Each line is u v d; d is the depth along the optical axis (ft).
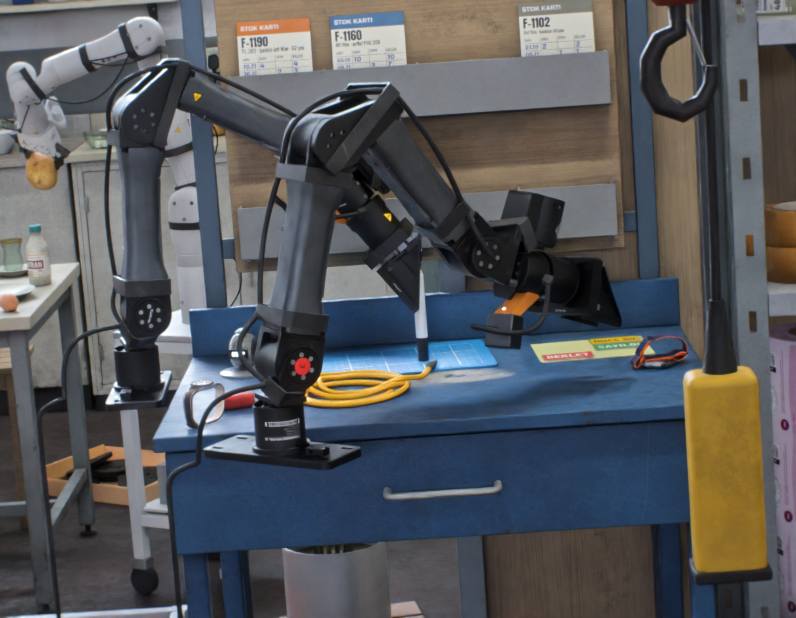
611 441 9.022
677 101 5.920
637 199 10.463
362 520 9.098
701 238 10.405
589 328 10.528
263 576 17.919
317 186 8.381
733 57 9.086
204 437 9.008
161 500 17.595
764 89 10.542
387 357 10.218
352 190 9.883
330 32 10.295
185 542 9.125
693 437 6.377
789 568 9.918
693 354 9.863
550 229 8.922
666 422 9.005
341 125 8.351
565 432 9.018
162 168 23.736
